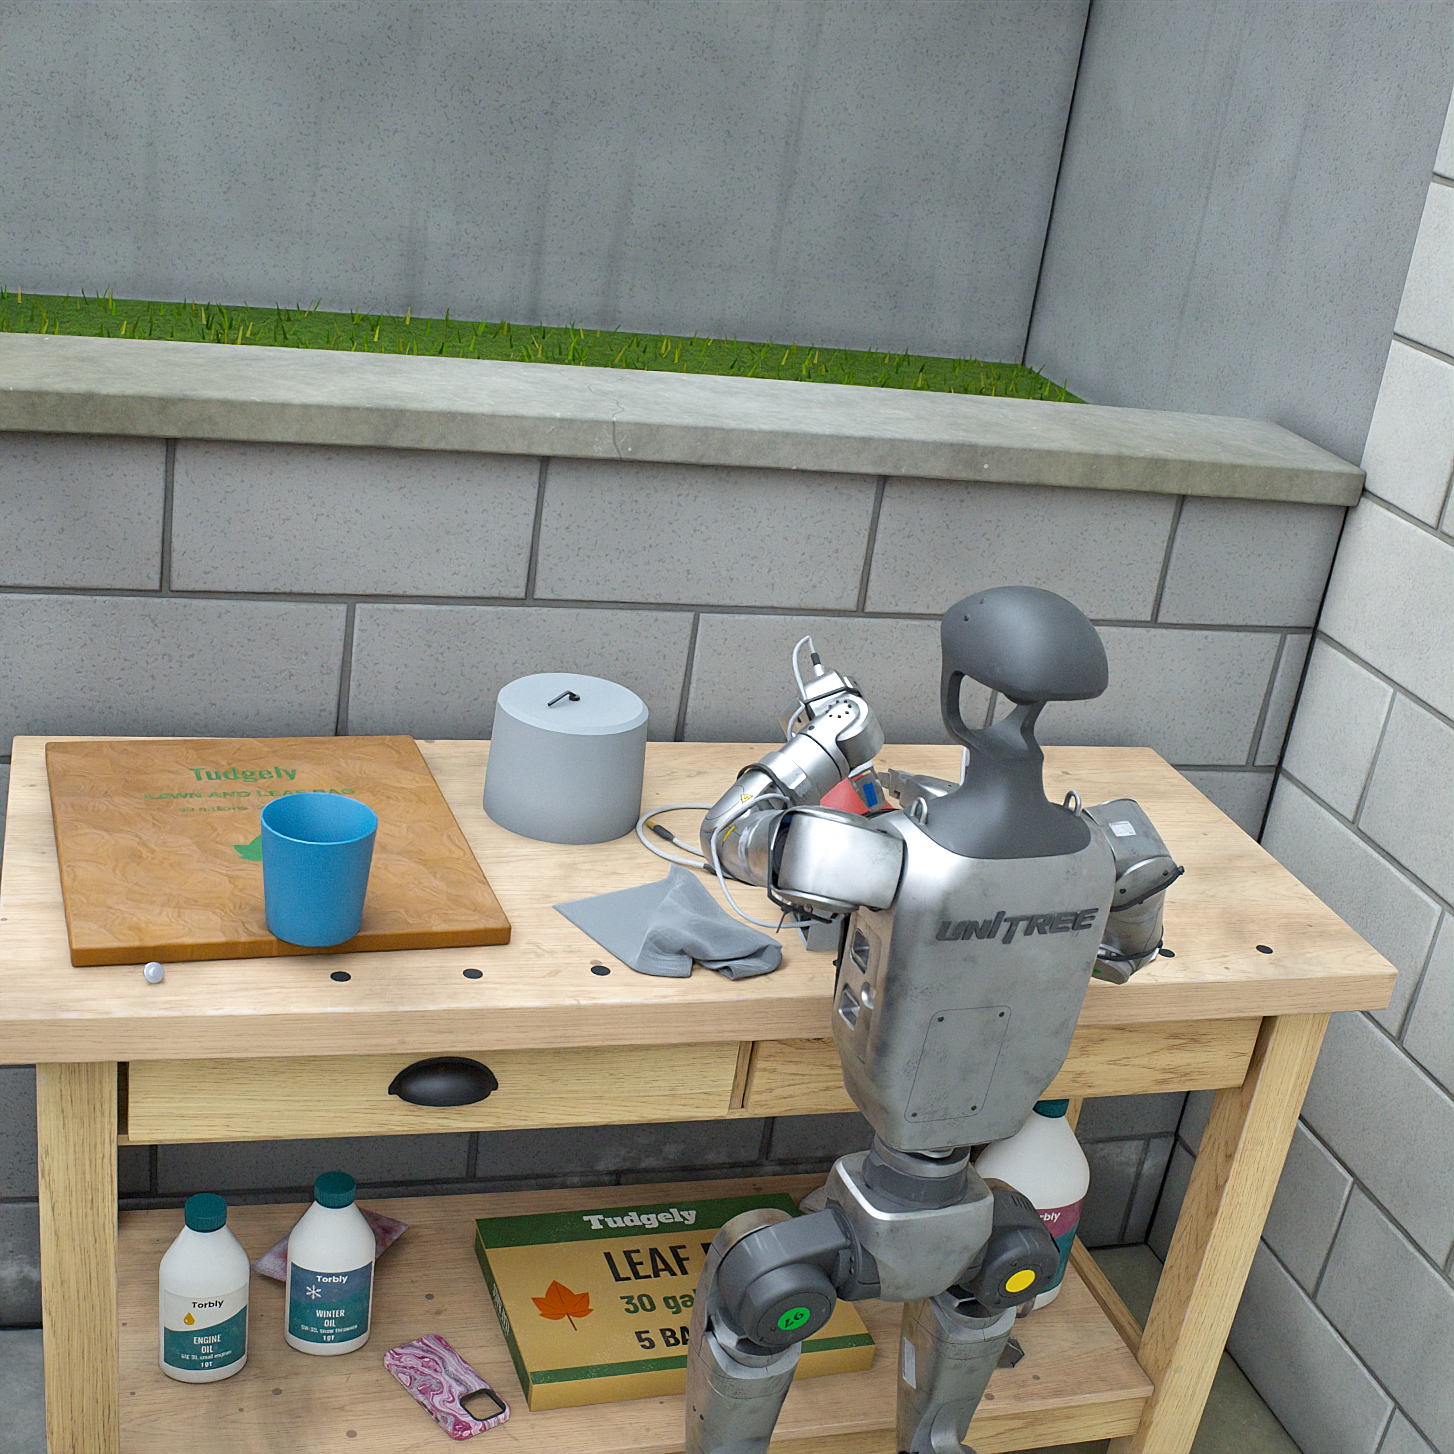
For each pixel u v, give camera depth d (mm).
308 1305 2130
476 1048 1758
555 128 3021
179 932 1735
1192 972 1988
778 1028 1846
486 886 1900
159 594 2127
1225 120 2812
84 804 1933
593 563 2258
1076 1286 2475
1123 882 1650
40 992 1651
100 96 2805
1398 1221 2407
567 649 2293
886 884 1549
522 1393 2156
